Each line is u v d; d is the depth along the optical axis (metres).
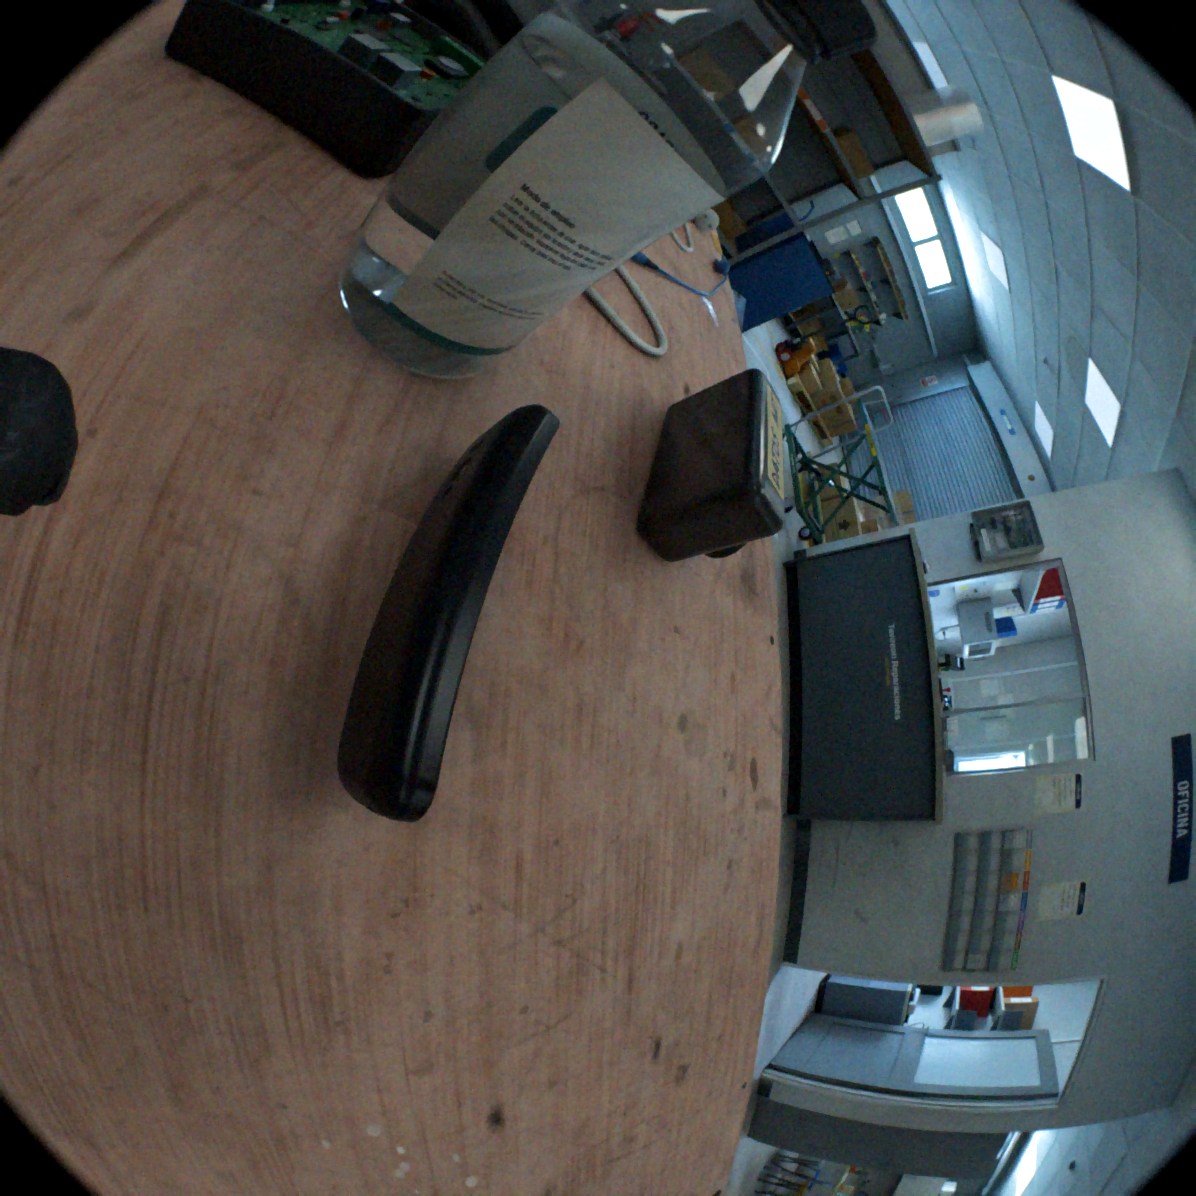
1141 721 1.254
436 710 0.093
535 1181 0.108
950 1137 0.941
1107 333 1.458
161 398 0.079
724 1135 0.228
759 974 0.293
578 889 0.175
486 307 0.121
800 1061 1.954
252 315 0.100
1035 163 1.027
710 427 0.241
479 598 0.106
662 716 0.239
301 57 0.055
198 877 0.075
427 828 0.132
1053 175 0.950
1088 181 0.683
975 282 3.743
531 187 0.080
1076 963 1.051
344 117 0.093
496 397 0.183
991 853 1.670
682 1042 0.209
